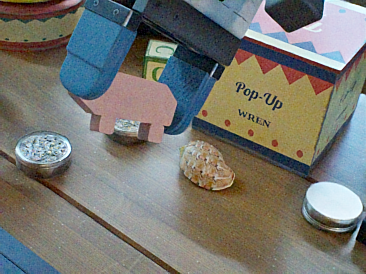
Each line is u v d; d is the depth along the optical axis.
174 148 0.713
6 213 0.609
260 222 0.637
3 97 0.751
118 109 0.449
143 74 0.785
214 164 0.659
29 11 0.808
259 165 0.706
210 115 0.721
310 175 0.701
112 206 0.632
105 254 0.583
